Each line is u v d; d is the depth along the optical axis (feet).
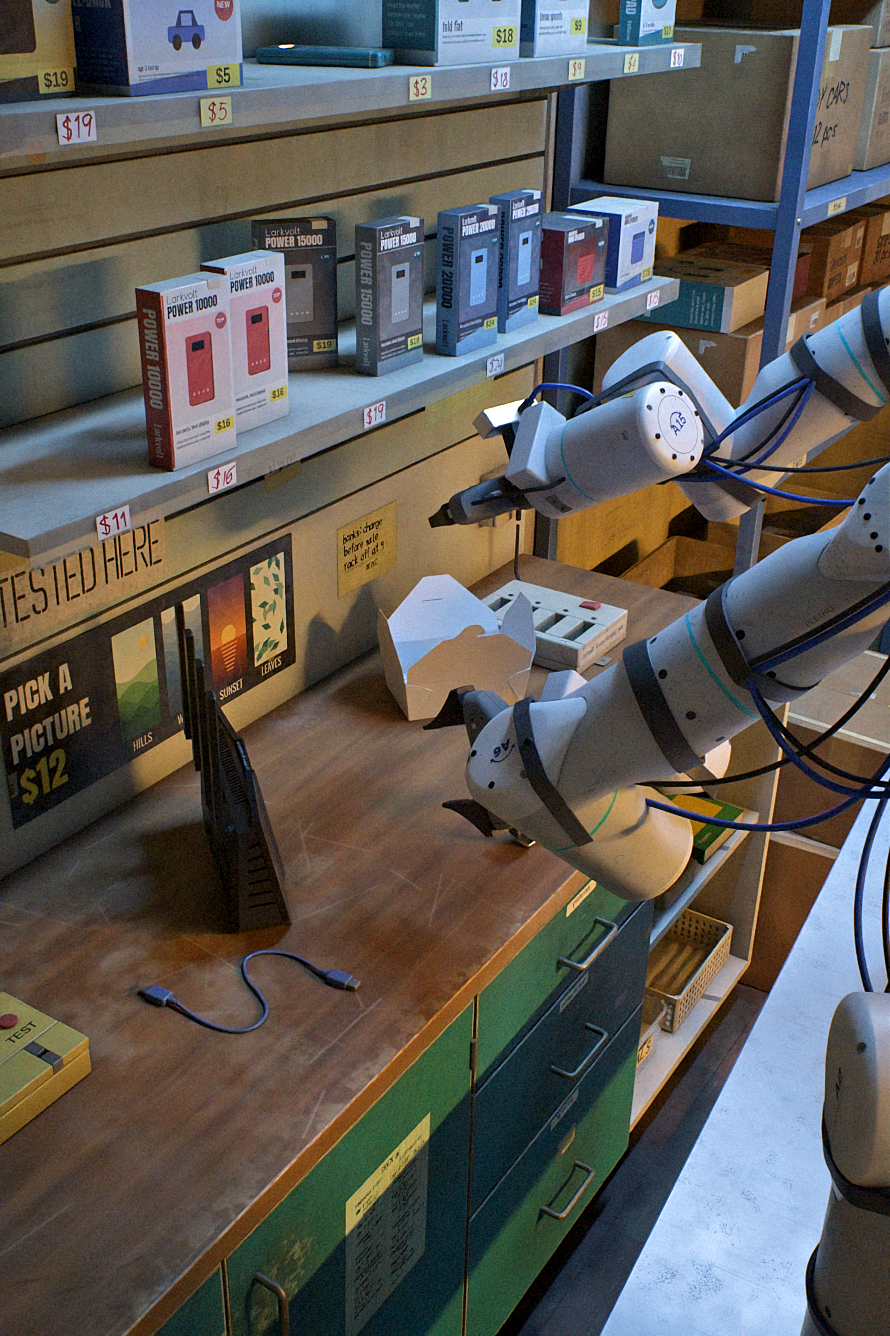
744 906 8.315
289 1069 4.460
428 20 4.979
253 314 4.619
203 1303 3.911
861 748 7.811
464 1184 5.342
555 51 5.640
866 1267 3.014
